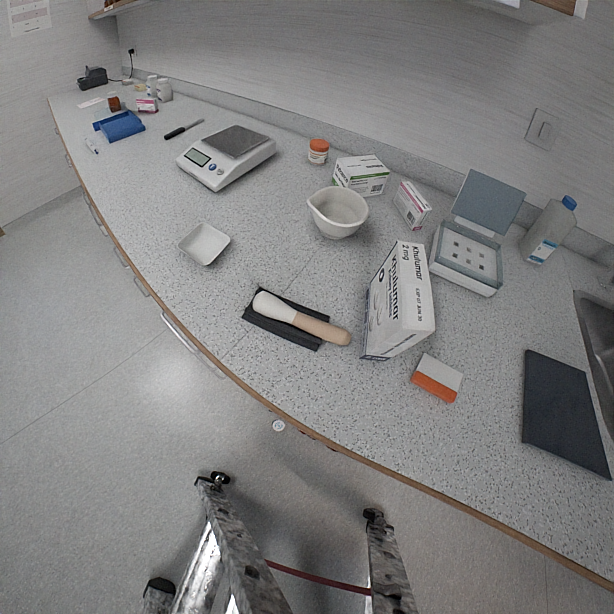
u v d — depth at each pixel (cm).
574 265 25.0
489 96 40.2
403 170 60.9
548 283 24.7
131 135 77.8
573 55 21.8
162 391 67.2
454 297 29.6
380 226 45.8
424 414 15.0
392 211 49.5
